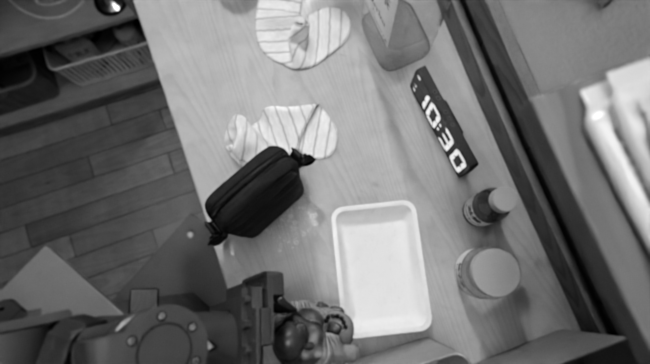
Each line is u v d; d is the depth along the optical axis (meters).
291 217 0.703
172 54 0.746
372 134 0.726
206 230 1.544
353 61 0.747
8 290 0.764
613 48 0.462
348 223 0.698
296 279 0.687
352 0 0.764
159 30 0.752
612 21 0.452
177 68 0.742
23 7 1.221
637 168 0.230
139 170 1.591
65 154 1.599
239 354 0.403
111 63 1.451
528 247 0.698
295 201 0.681
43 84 1.446
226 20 0.757
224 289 1.512
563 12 0.513
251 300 0.411
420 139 0.725
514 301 0.685
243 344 0.403
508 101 0.673
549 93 0.255
